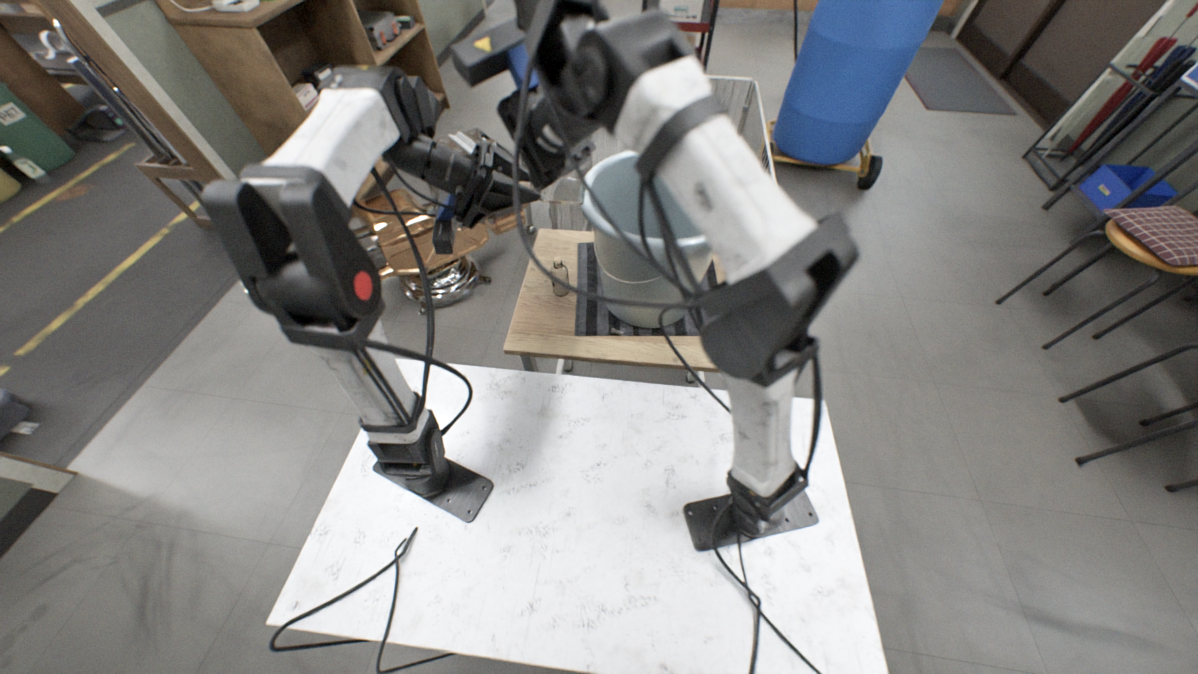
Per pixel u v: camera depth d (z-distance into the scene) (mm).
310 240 322
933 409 1455
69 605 1123
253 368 1573
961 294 1776
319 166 341
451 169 537
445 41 3247
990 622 1088
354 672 1035
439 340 1647
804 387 1510
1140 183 1889
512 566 568
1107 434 1396
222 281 1848
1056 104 2583
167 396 1504
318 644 606
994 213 2103
